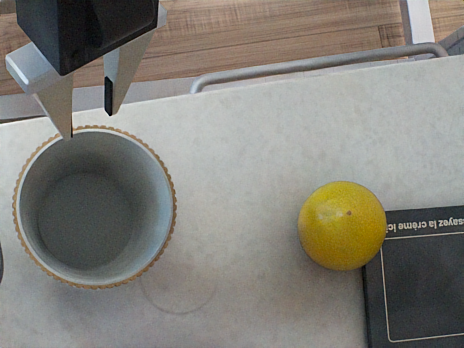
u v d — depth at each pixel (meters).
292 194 0.822
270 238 0.815
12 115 1.547
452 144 0.851
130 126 0.805
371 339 0.811
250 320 0.804
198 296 0.800
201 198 0.809
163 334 0.791
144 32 0.566
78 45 0.536
